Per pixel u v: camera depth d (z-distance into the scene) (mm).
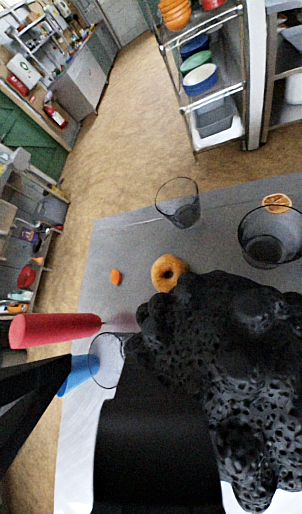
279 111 1117
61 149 3096
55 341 267
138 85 2785
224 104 1393
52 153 2936
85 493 285
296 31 830
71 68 2559
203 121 1455
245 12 618
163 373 135
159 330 151
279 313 132
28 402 62
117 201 1930
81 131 3342
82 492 288
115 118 2740
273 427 91
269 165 1189
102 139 2696
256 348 113
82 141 3111
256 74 821
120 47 4314
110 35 3933
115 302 406
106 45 3725
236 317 121
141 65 3094
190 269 341
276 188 305
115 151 2343
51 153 2917
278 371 98
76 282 1826
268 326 113
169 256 343
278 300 134
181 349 135
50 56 2789
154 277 342
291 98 1048
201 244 346
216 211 353
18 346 217
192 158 1583
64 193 2713
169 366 134
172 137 1832
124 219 485
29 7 2248
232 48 1045
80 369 312
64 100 2913
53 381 75
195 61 1104
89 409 346
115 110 2865
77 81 2680
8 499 1333
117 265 442
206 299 162
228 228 329
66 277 1946
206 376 110
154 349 152
